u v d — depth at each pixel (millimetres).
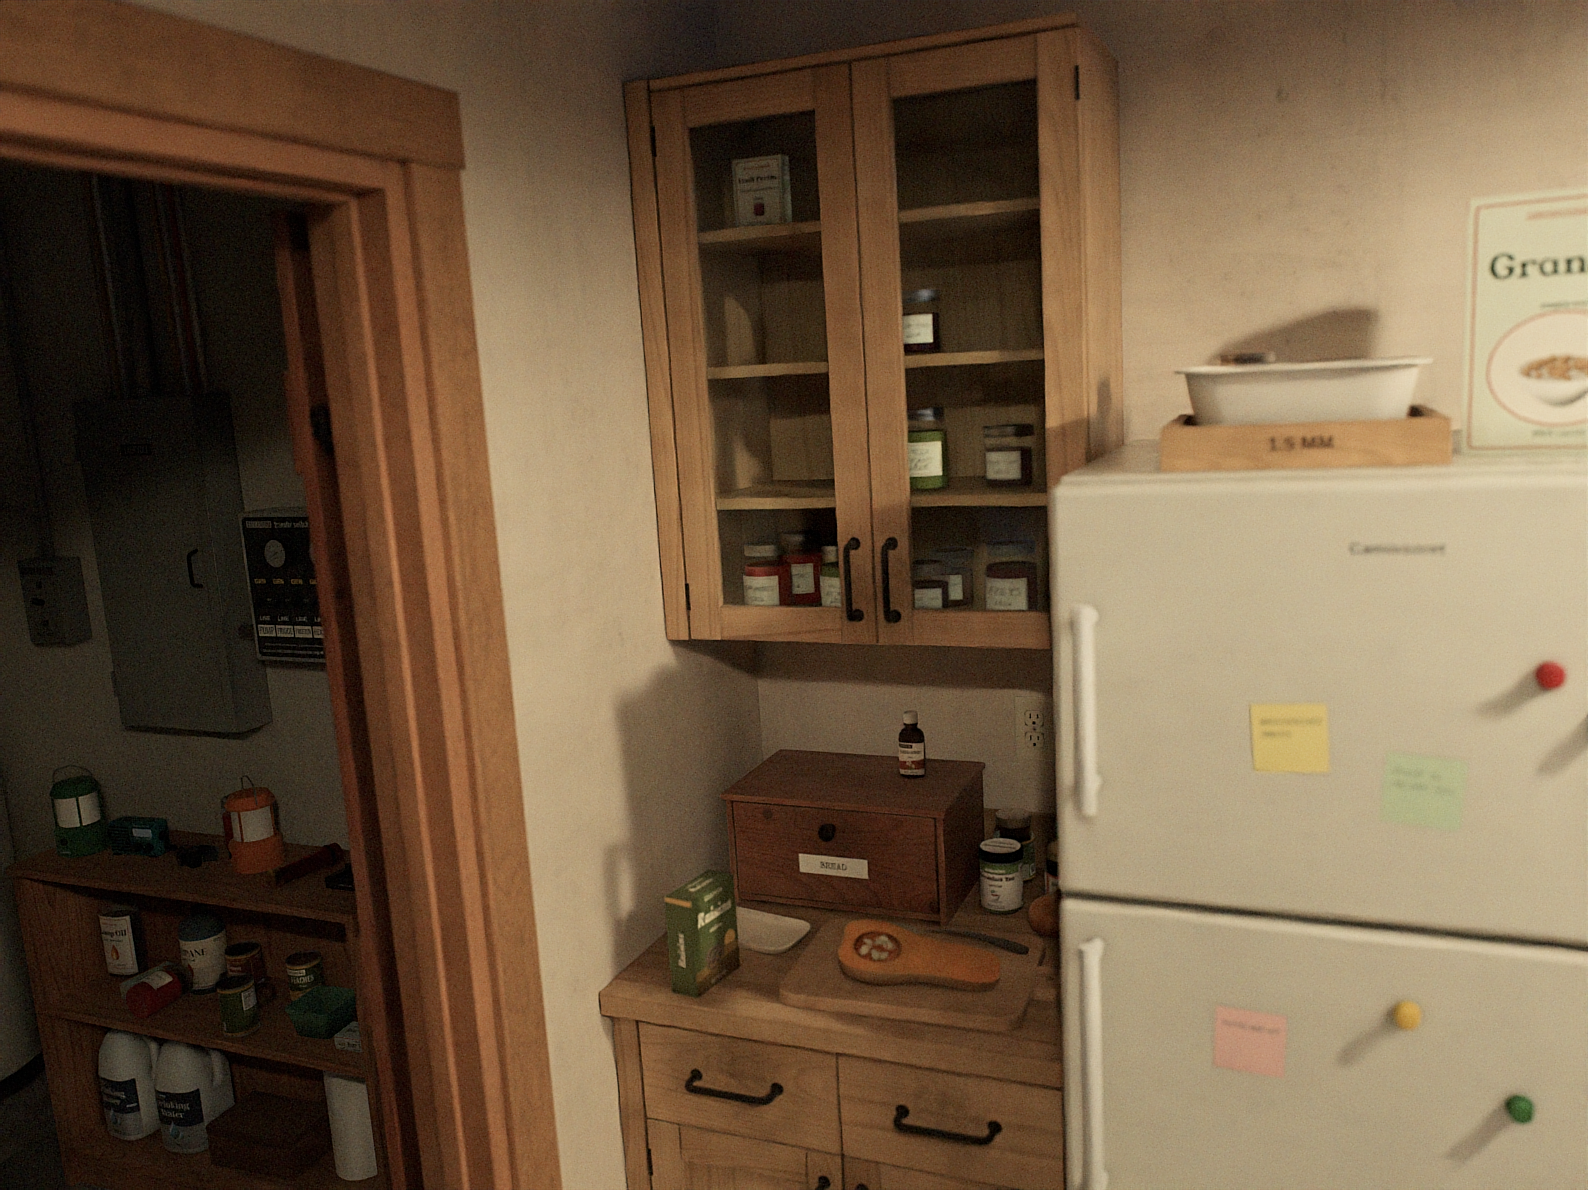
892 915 2084
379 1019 1727
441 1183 1713
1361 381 1434
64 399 2979
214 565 2759
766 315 2266
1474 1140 1382
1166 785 1439
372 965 1714
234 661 2809
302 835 2946
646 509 2020
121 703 2948
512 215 1682
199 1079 2947
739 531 2191
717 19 2214
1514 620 1275
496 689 1635
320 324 1527
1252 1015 1449
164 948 3154
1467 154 1830
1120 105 1993
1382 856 1365
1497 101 1804
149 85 1143
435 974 1633
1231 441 1442
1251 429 1433
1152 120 1980
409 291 1497
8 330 2953
